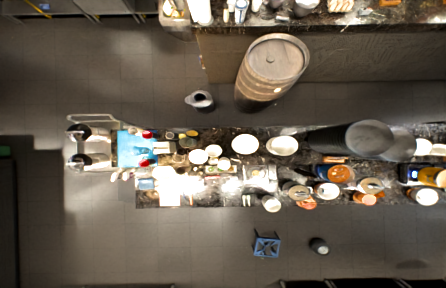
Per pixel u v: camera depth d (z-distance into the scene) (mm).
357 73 1592
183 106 1867
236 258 1867
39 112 1867
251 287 1867
